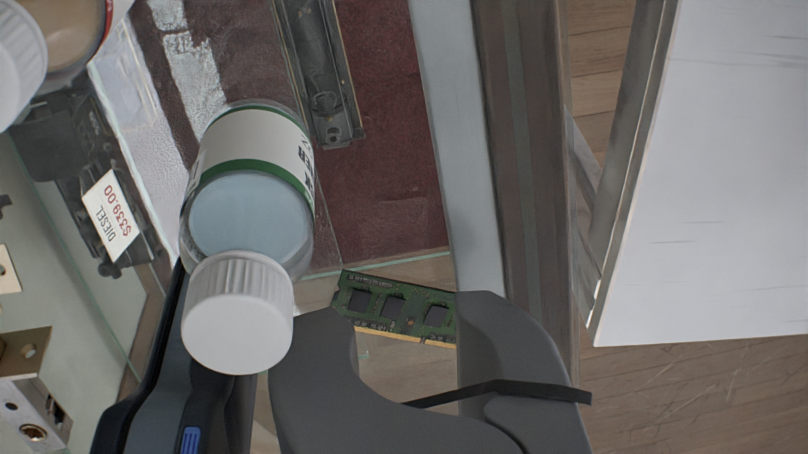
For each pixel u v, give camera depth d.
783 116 0.334
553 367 0.188
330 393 0.184
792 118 0.335
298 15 0.786
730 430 1.959
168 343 0.225
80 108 0.635
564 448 0.160
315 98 0.849
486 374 0.213
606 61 1.263
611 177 0.394
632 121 0.362
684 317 0.411
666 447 1.973
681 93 0.324
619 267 0.383
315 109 0.864
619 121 0.380
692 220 0.368
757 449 2.036
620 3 1.199
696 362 1.762
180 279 0.253
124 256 0.728
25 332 0.285
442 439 0.166
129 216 0.538
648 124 0.337
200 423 0.189
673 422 1.904
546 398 0.177
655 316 0.408
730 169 0.351
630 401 1.829
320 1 0.791
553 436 0.164
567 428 0.166
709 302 0.405
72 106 0.660
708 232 0.374
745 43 0.310
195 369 0.217
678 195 0.358
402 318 0.293
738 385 1.836
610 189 0.396
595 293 0.417
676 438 1.952
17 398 0.283
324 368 0.196
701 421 1.915
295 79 0.858
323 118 0.866
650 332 0.415
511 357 0.194
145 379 0.212
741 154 0.346
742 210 0.367
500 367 0.194
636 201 0.358
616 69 1.274
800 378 1.850
